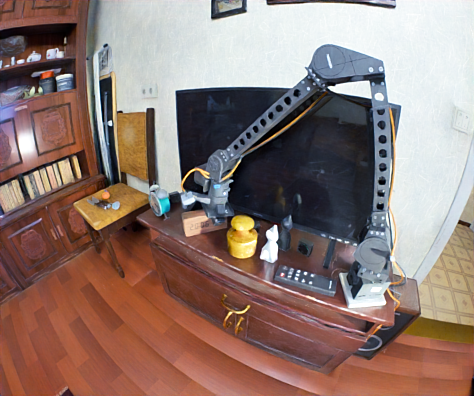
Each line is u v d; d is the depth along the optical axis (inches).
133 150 47.46
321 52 11.68
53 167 43.38
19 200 34.72
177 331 35.13
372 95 11.59
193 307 35.12
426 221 22.64
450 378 14.63
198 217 25.81
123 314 36.67
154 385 23.84
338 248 24.32
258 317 24.99
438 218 21.31
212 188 24.71
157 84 39.89
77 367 22.27
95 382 20.97
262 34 25.33
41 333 25.27
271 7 22.55
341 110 17.37
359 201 19.73
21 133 30.63
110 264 49.96
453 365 16.85
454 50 11.87
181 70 35.32
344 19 18.68
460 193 17.84
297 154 21.63
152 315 37.83
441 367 18.20
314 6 19.68
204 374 27.26
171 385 24.46
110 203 43.20
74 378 19.90
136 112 43.48
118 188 51.81
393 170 13.66
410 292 22.28
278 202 25.25
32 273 36.21
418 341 26.48
